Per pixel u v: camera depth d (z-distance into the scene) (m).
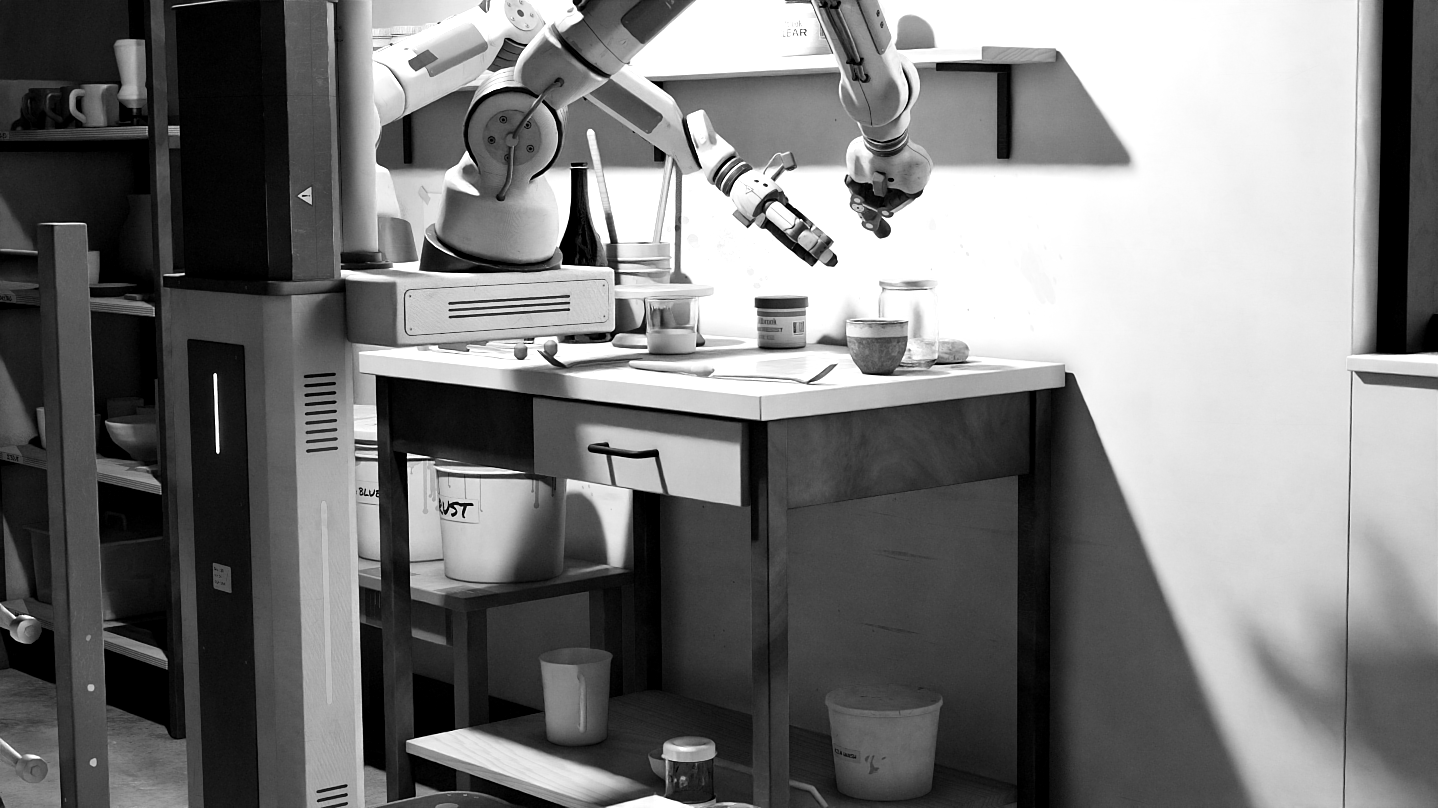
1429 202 3.011
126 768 4.425
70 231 1.483
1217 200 3.140
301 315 2.662
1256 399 3.117
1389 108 2.990
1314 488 3.058
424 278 2.637
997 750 3.533
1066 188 3.341
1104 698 3.362
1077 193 3.326
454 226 2.725
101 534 5.122
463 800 3.243
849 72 2.845
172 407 4.579
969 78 3.468
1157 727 3.291
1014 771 3.509
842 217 3.699
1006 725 3.514
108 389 5.457
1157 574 3.270
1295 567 3.091
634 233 4.106
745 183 3.447
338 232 2.721
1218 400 3.165
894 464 3.163
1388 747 3.003
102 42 5.614
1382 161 3.004
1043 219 3.379
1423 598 2.946
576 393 3.258
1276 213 3.069
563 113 2.722
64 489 1.493
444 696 4.684
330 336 2.689
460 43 3.241
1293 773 3.119
